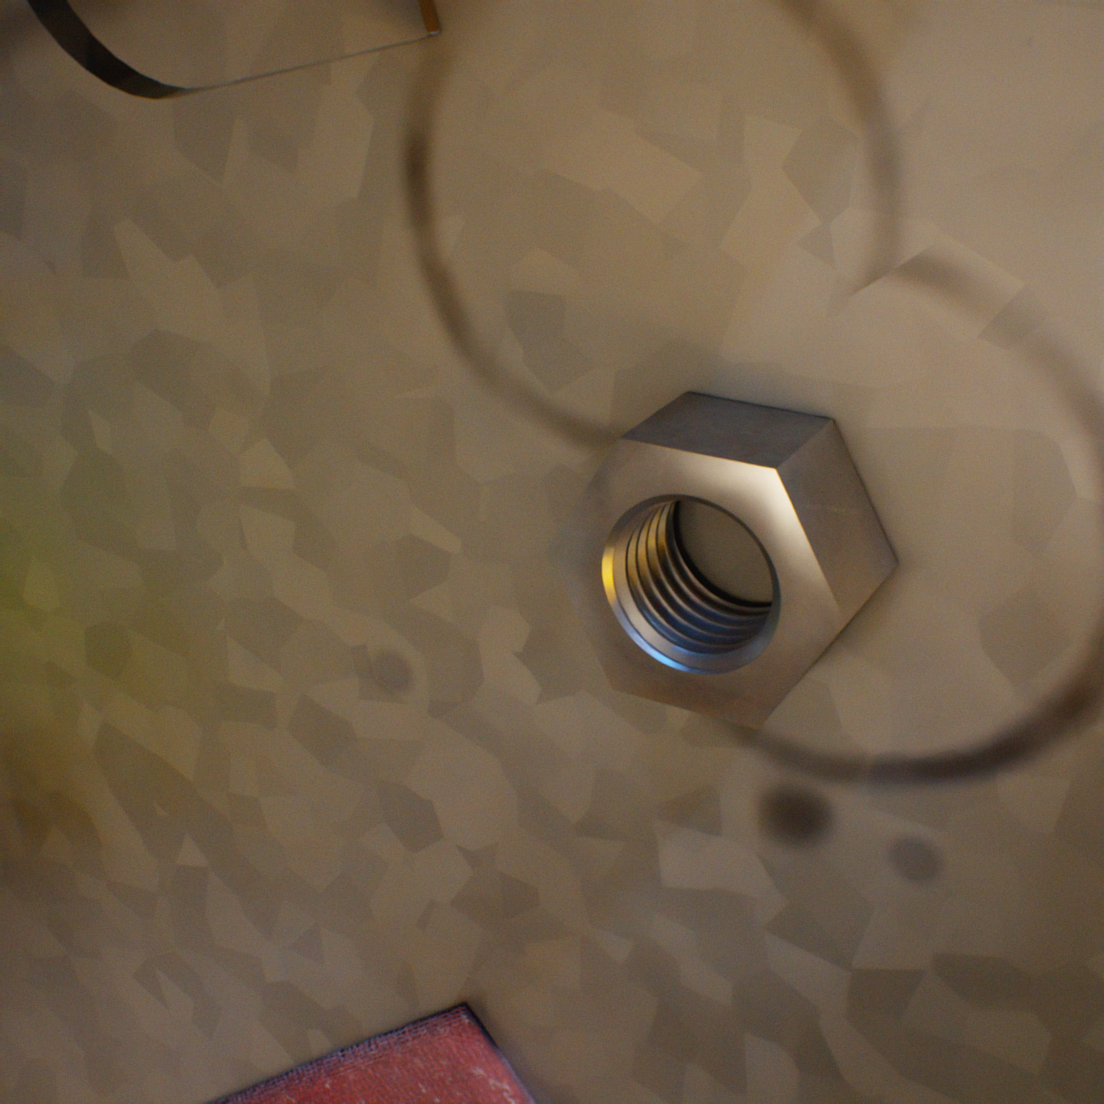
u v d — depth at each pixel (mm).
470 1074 245
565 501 199
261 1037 270
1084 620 173
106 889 274
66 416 235
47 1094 308
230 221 207
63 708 261
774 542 168
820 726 194
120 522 238
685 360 184
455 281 194
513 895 229
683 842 211
